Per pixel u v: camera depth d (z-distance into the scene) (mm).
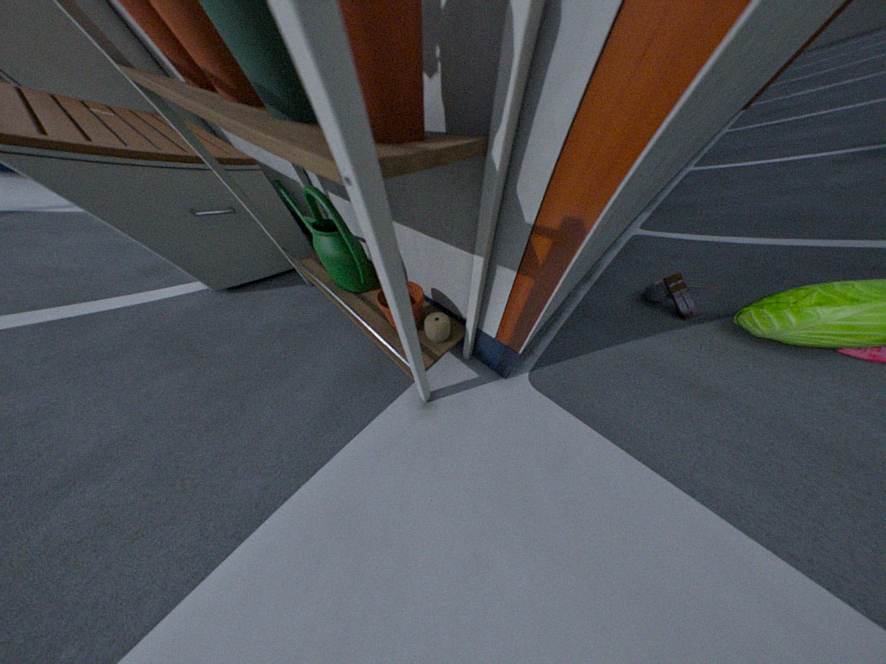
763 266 955
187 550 418
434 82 288
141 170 699
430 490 437
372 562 382
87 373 671
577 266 354
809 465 497
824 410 570
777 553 416
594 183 228
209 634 367
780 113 2717
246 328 779
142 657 368
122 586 407
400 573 374
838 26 5655
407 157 186
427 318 509
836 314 605
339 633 350
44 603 413
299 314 830
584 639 346
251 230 874
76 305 864
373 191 156
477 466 463
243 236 868
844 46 5069
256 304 875
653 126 192
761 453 503
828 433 538
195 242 807
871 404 585
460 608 354
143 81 459
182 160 721
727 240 1119
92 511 471
